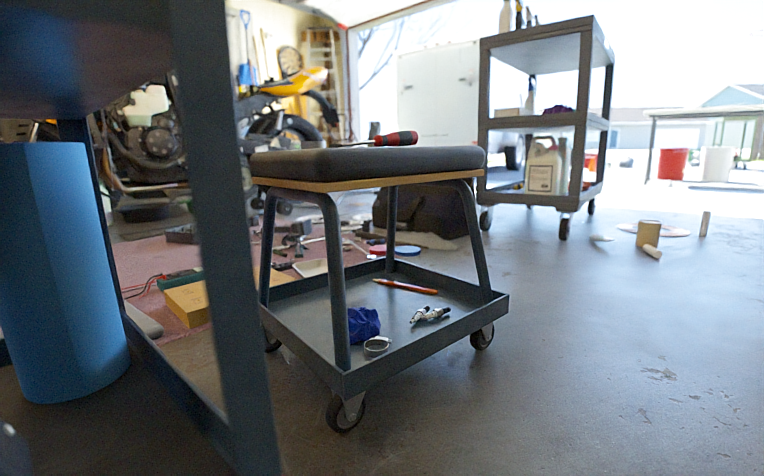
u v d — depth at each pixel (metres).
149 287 1.021
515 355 0.680
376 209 1.829
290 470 0.441
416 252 1.104
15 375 0.416
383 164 0.486
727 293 0.899
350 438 0.492
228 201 0.199
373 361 0.467
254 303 0.221
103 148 1.640
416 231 1.646
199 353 0.719
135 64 0.218
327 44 5.313
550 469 0.426
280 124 2.240
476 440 0.480
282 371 0.654
